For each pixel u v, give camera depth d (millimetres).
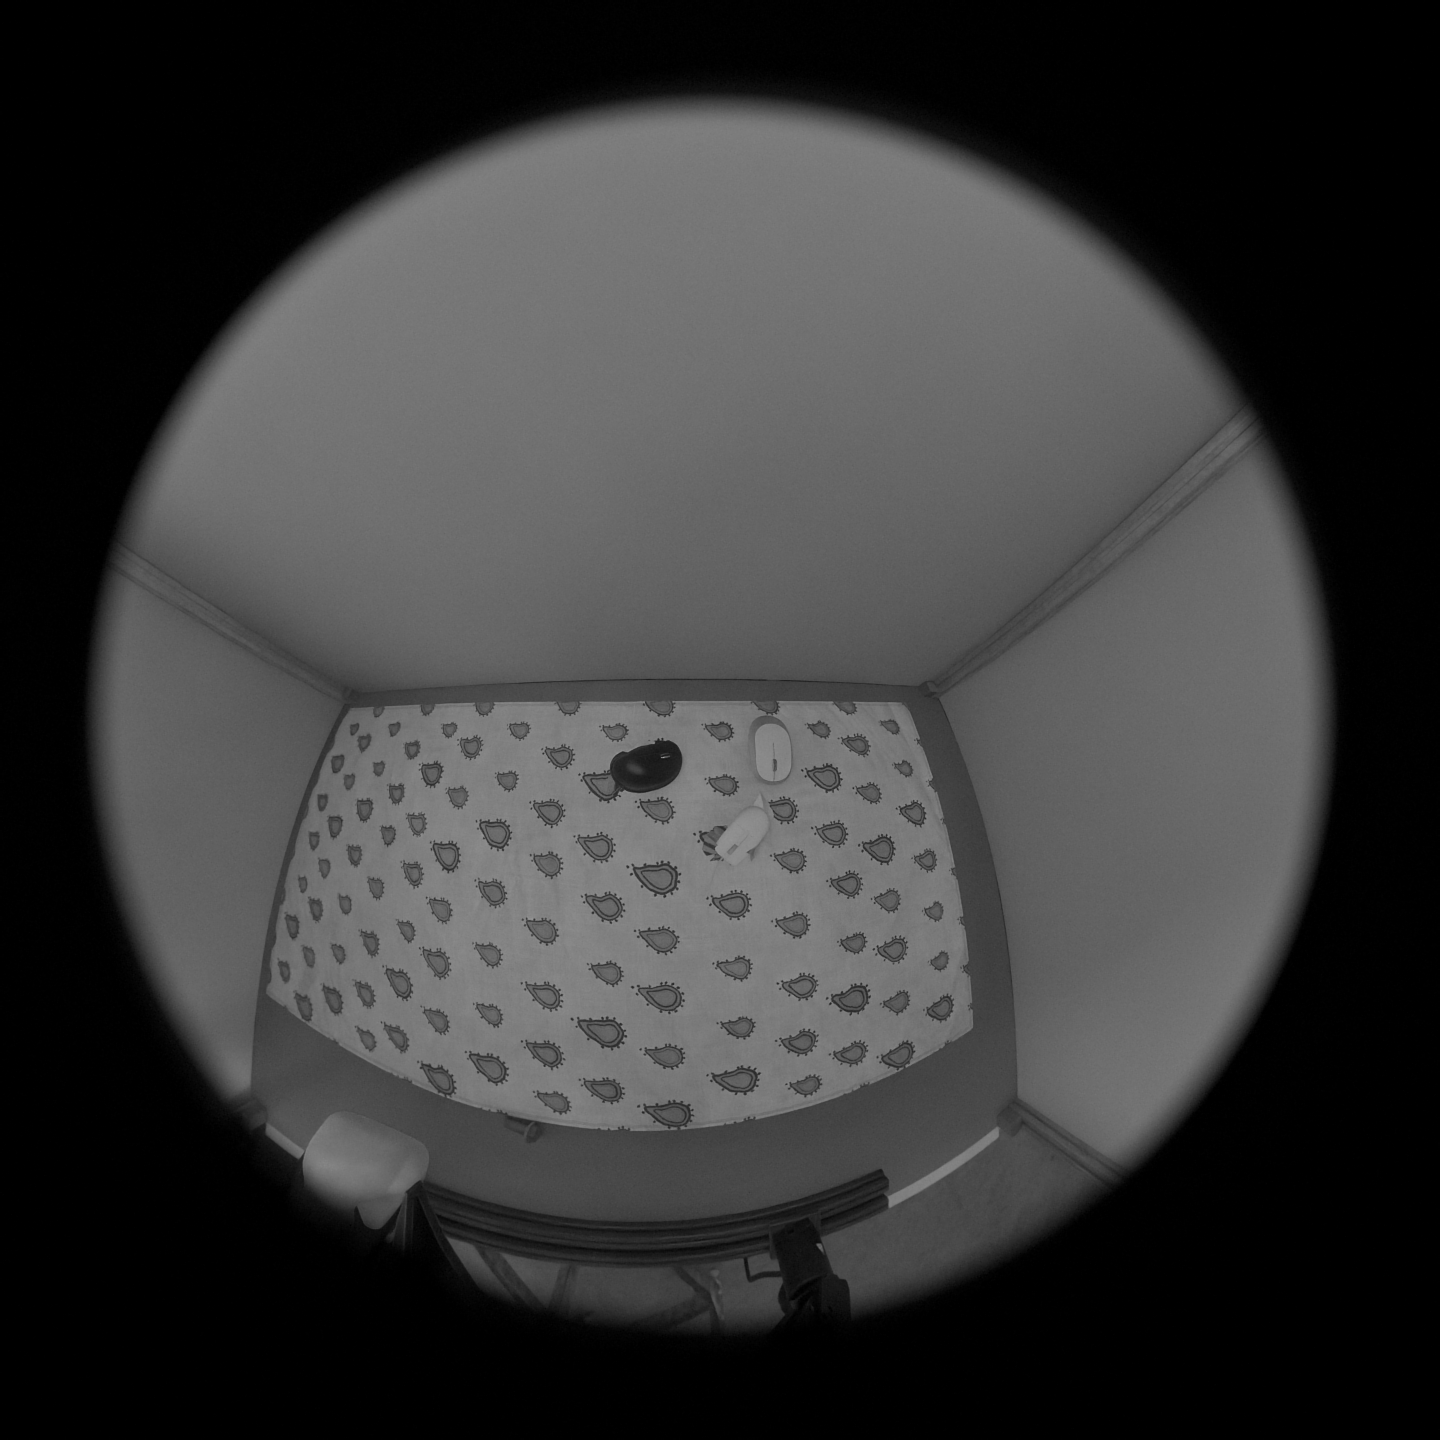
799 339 71
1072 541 137
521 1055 146
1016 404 66
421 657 288
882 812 336
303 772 223
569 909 248
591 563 216
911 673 419
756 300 55
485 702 364
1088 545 132
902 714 425
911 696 450
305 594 131
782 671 408
